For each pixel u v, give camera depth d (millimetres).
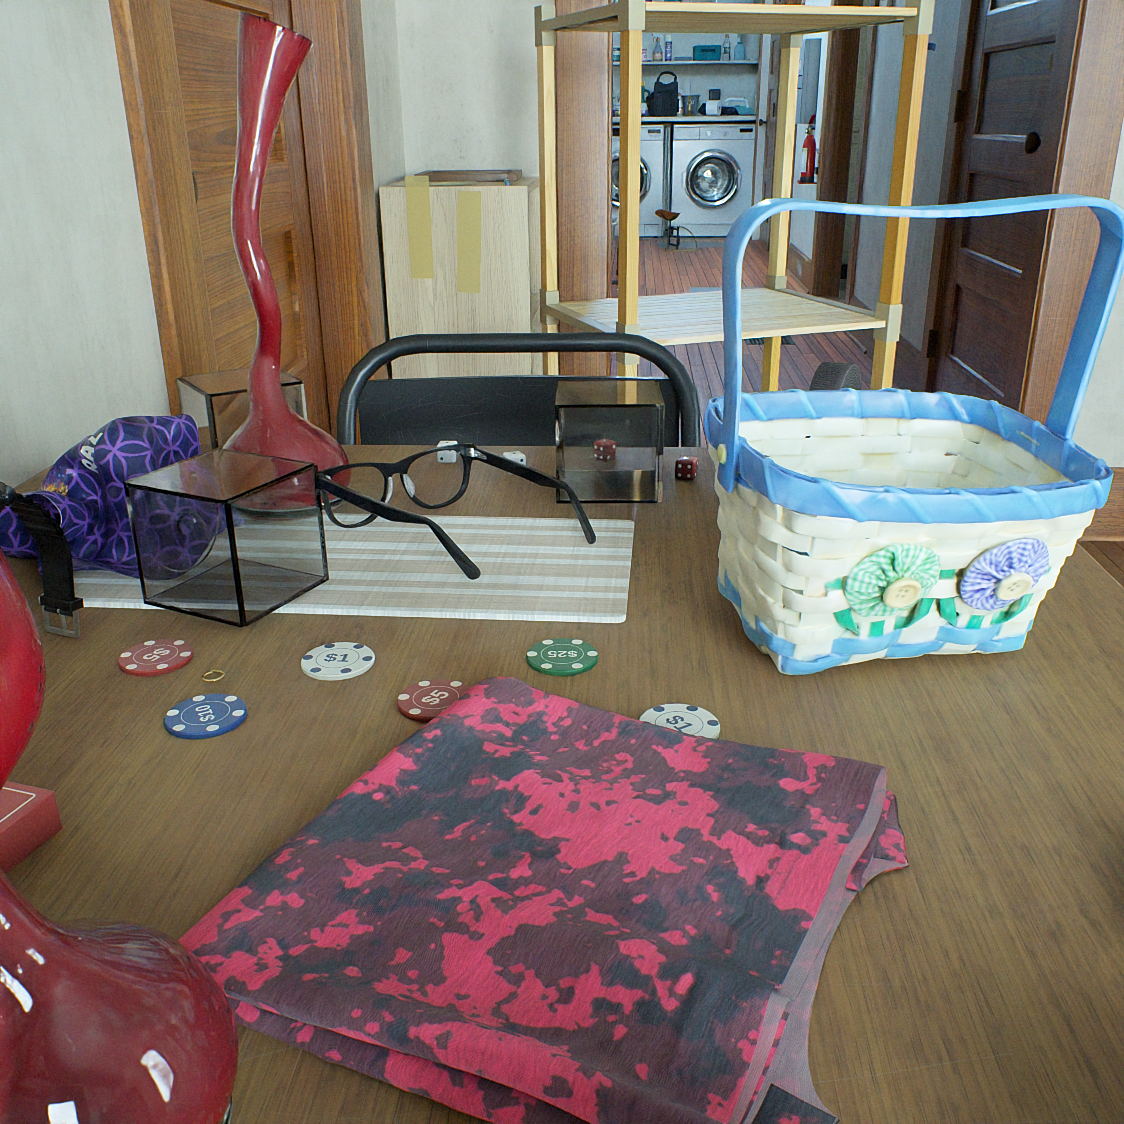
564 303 2256
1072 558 711
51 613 649
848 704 540
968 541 511
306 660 582
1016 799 464
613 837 428
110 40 1110
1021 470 601
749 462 521
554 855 417
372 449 961
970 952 380
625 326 1857
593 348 1198
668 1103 296
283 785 479
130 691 560
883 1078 331
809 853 417
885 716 528
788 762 469
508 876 406
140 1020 280
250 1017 351
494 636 614
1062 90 2420
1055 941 385
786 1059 336
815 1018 353
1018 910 400
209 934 373
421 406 1225
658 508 810
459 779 463
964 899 405
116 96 1125
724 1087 317
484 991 352
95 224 1085
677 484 861
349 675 569
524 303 2258
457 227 2208
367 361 1197
